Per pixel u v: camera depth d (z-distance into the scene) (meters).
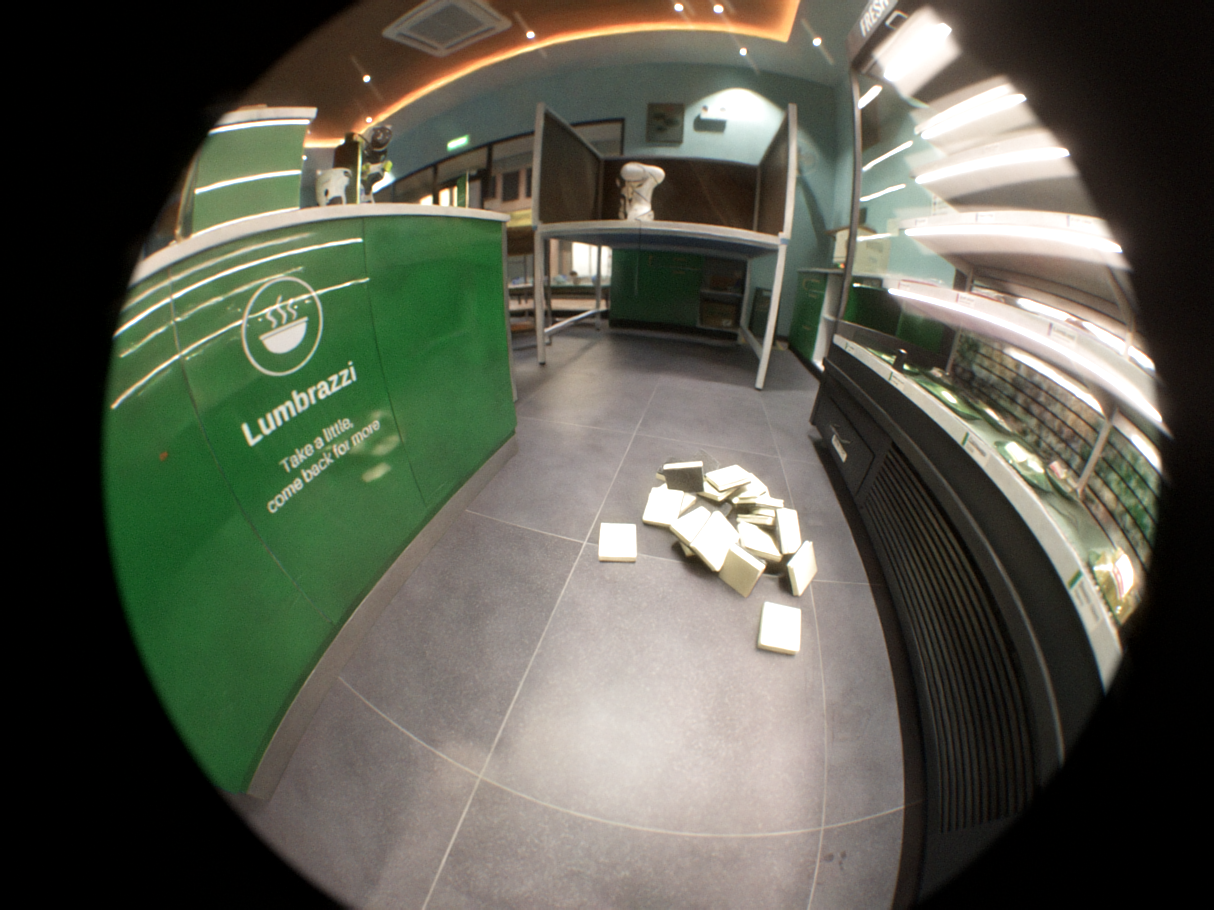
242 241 0.134
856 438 0.878
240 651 0.173
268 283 0.212
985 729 0.140
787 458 1.201
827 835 0.204
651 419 1.419
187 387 0.117
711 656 0.559
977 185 0.352
